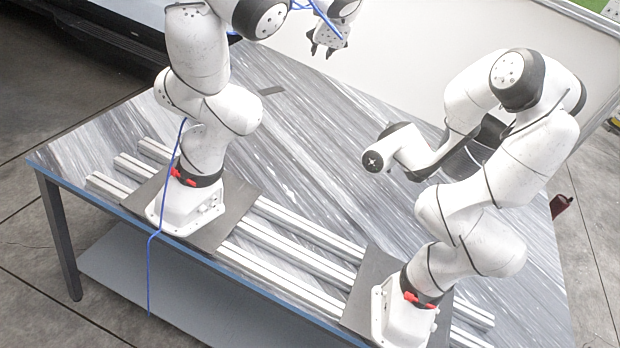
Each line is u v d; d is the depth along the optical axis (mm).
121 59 3032
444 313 1054
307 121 1635
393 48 1815
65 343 1488
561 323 1218
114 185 1044
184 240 981
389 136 1045
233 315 1547
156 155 1205
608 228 3376
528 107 677
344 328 982
